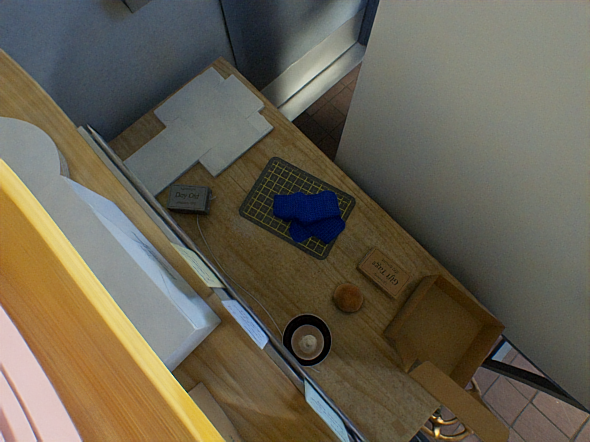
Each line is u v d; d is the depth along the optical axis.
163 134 1.047
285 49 1.670
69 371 0.172
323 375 0.886
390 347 0.903
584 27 0.360
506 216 0.652
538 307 0.797
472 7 0.416
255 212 0.995
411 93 0.613
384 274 0.913
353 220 0.992
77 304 0.181
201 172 1.031
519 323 0.932
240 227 0.987
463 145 0.605
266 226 0.984
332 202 0.998
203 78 1.098
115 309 0.196
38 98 0.576
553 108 0.429
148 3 0.860
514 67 0.429
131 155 1.030
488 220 0.707
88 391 0.170
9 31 0.719
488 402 1.676
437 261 0.963
